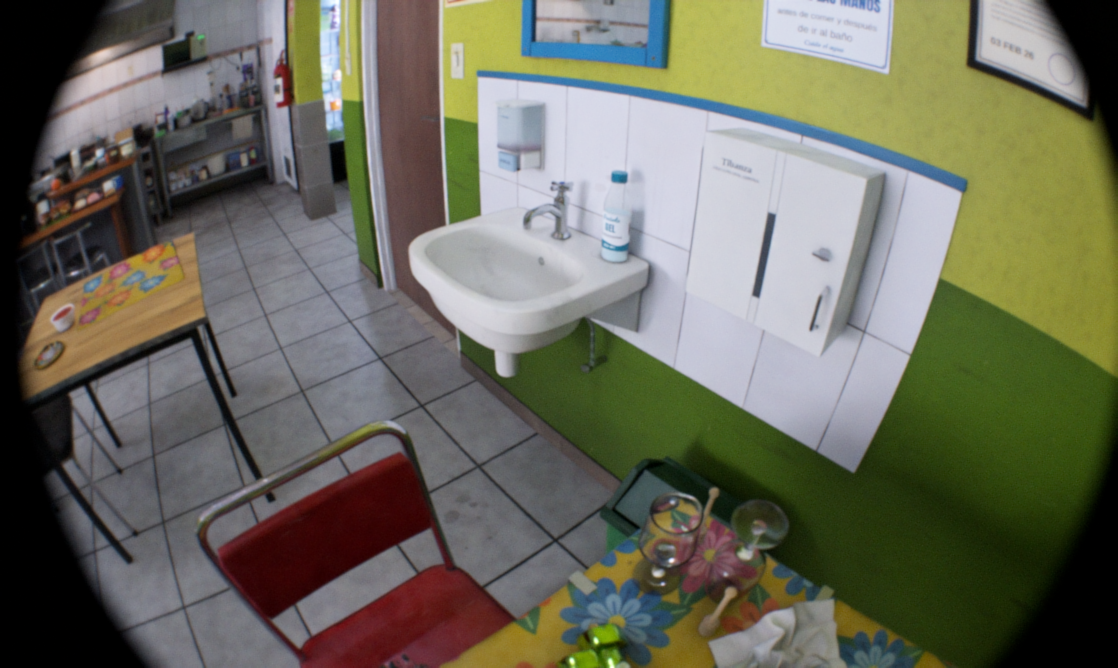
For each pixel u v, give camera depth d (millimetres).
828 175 650
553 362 1603
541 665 461
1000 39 440
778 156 702
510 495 1574
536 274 1271
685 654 472
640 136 1045
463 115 1536
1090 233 420
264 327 2336
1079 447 482
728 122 876
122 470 1346
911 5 534
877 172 663
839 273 688
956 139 571
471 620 765
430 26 1669
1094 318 440
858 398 845
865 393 831
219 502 506
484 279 1338
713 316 1062
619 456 1505
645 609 530
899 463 807
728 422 1132
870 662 418
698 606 531
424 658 683
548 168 1303
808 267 726
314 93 3230
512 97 1314
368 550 683
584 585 560
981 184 561
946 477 726
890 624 880
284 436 1699
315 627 1057
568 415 1643
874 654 427
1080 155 400
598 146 1146
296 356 2145
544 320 968
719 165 788
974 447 669
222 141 4440
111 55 2919
